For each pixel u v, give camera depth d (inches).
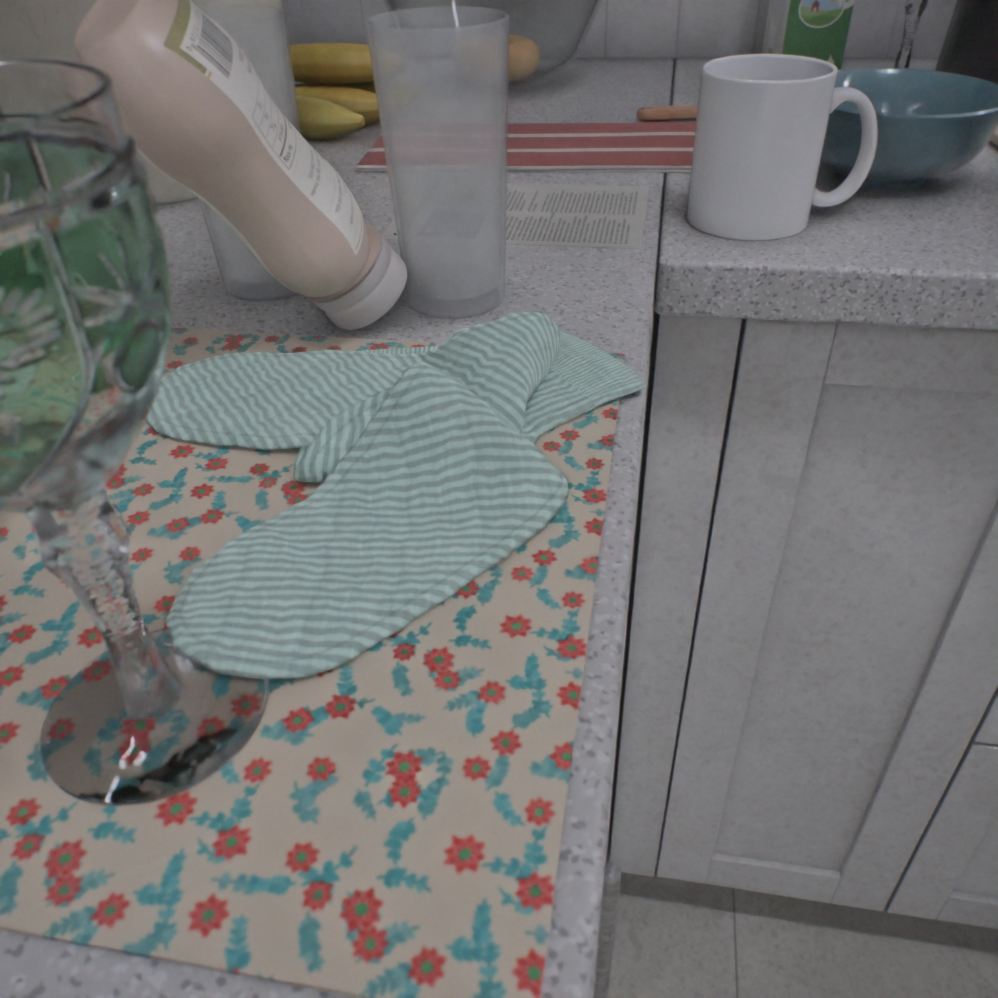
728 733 33.55
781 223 21.50
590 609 11.37
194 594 11.53
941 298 20.23
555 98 34.51
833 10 33.02
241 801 9.23
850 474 25.63
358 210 16.68
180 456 14.58
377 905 8.27
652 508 27.37
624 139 29.07
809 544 27.52
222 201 14.66
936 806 34.41
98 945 8.05
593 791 9.28
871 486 25.75
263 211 14.83
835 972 41.12
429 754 9.63
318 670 10.52
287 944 8.00
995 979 40.64
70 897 8.43
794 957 41.72
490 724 9.93
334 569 11.88
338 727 9.97
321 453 13.41
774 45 34.57
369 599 11.36
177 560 12.43
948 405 23.69
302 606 11.15
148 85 12.80
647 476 26.63
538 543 12.48
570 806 9.15
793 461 25.34
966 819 34.18
